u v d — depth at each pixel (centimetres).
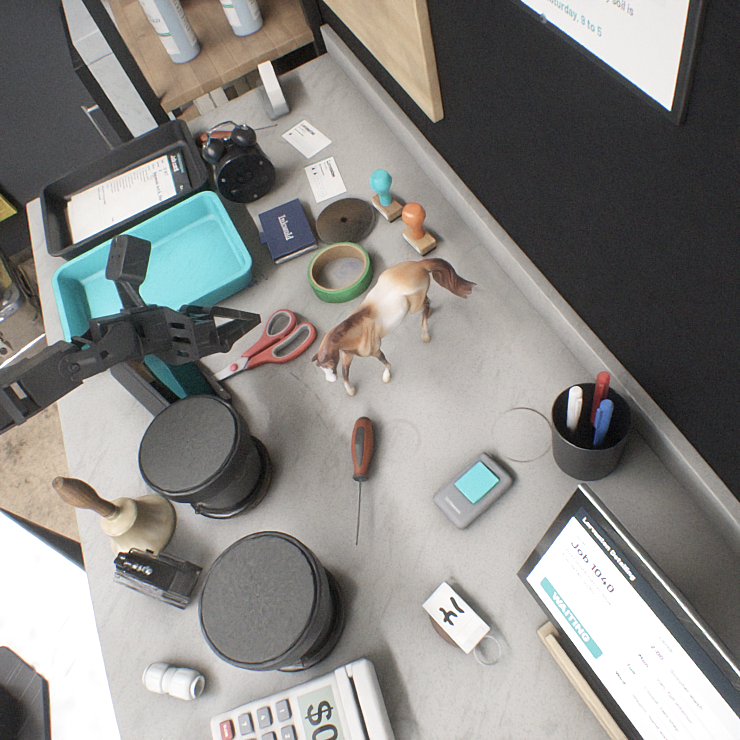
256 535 56.3
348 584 63.7
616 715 51.5
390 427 71.8
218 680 61.8
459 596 60.7
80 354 58.6
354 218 89.4
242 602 53.2
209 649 63.5
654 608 44.2
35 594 83.2
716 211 39.3
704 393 51.7
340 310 82.5
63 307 89.0
